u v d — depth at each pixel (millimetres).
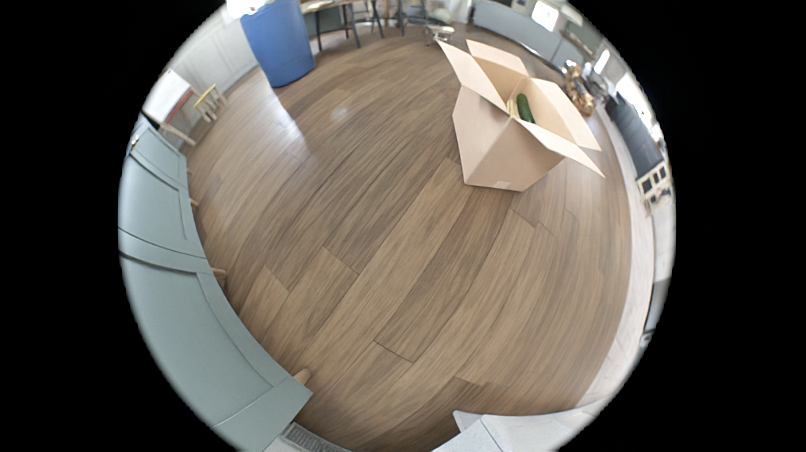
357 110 581
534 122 353
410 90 623
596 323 317
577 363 270
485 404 286
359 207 467
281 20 268
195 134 707
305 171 503
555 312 368
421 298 402
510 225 454
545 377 287
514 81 353
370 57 756
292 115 594
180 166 367
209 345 125
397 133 542
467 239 443
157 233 119
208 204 479
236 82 938
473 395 305
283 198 477
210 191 498
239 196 484
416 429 264
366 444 227
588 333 311
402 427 269
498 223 455
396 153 517
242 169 519
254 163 524
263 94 698
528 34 1014
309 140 541
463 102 440
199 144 633
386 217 459
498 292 401
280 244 437
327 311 390
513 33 1206
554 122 283
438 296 403
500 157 342
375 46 836
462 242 441
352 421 274
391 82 645
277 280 407
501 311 385
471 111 392
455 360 350
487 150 333
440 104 595
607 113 1259
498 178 430
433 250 436
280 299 392
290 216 460
